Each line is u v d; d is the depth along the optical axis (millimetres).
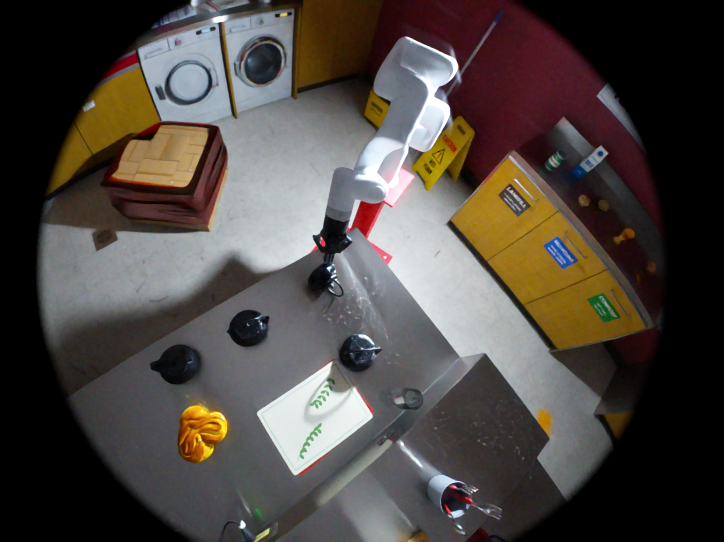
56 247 1658
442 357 974
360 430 832
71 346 1462
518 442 761
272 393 825
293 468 748
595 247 1426
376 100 2421
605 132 1526
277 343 885
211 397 786
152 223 1847
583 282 1603
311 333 918
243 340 820
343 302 982
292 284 971
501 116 2066
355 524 610
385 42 2517
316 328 928
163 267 1783
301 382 854
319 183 2299
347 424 823
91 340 1511
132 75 1535
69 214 1768
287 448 766
